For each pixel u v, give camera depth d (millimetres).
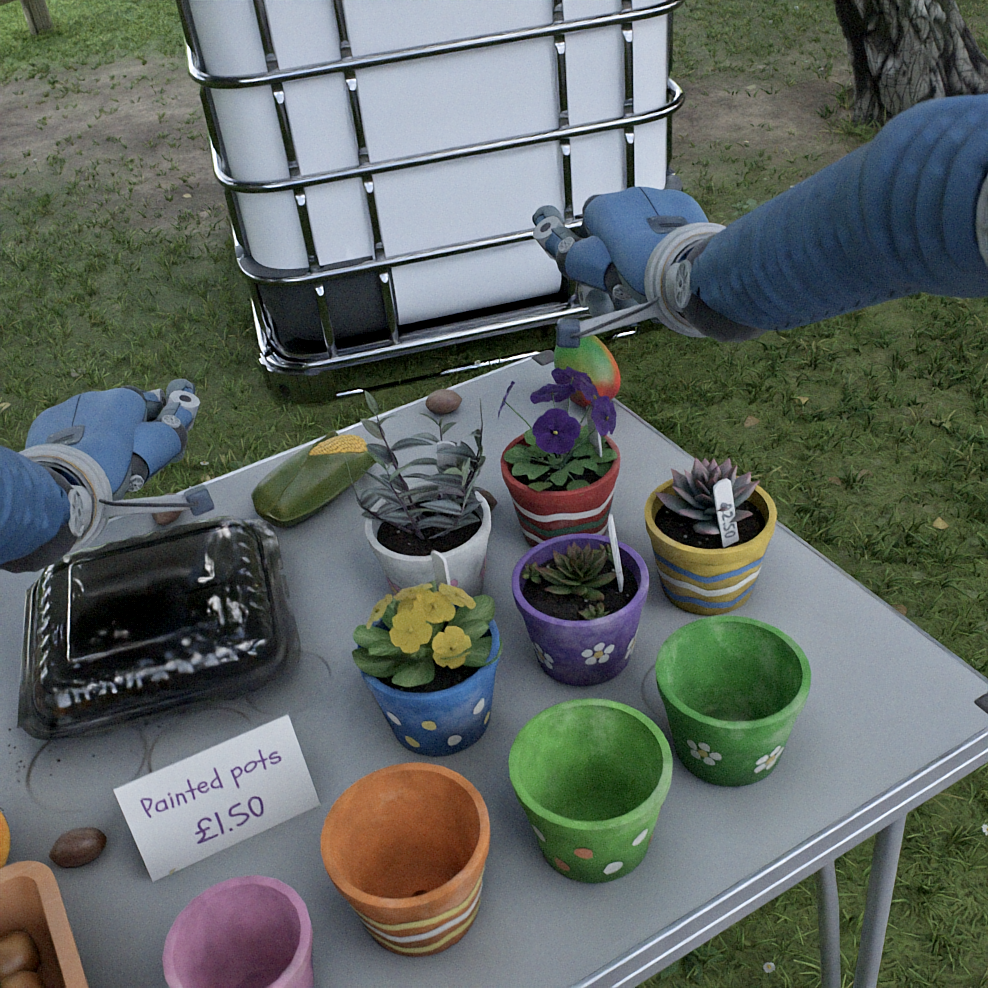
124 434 965
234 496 1167
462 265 2494
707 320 805
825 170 607
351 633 991
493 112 2306
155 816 798
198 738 912
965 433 2282
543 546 927
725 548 904
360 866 761
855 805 805
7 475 682
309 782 840
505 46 2233
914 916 1476
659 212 972
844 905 1498
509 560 1048
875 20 3309
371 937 759
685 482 943
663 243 879
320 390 2546
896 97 3440
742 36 4429
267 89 2172
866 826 815
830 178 587
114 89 4650
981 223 429
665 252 872
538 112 2330
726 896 758
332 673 955
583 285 1092
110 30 5398
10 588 1083
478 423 1231
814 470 2233
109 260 3327
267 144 2239
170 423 1029
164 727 924
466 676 837
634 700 900
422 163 2297
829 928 1049
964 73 3423
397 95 2238
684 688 854
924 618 1892
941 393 2400
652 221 959
